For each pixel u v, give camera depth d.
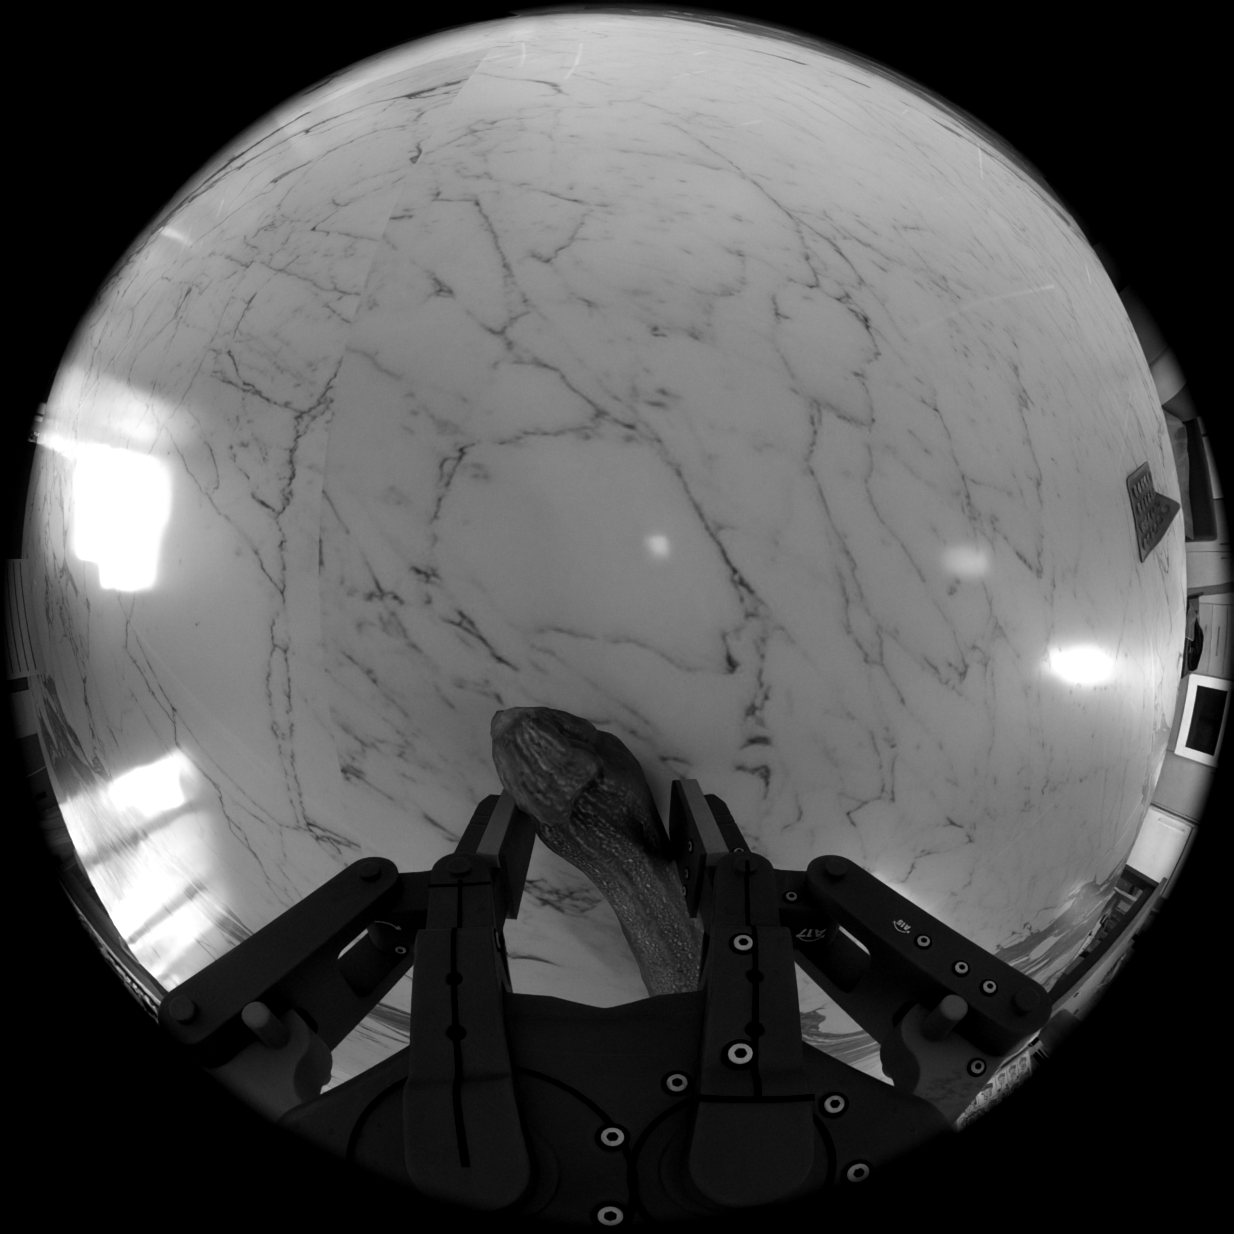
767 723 0.115
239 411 0.105
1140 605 0.116
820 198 0.100
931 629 0.114
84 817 0.121
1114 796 0.127
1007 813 0.122
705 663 0.114
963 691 0.116
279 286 0.100
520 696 0.114
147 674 0.112
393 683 0.113
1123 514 0.112
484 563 0.111
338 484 0.109
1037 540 0.112
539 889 0.119
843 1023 0.131
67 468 0.098
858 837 0.119
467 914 0.054
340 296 0.102
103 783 0.117
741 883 0.063
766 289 0.105
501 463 0.109
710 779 0.116
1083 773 0.123
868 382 0.108
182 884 0.122
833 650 0.114
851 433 0.109
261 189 0.089
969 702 0.117
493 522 0.110
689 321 0.106
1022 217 0.093
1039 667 0.117
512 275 0.104
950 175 0.093
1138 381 0.103
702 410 0.109
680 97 0.092
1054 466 0.110
